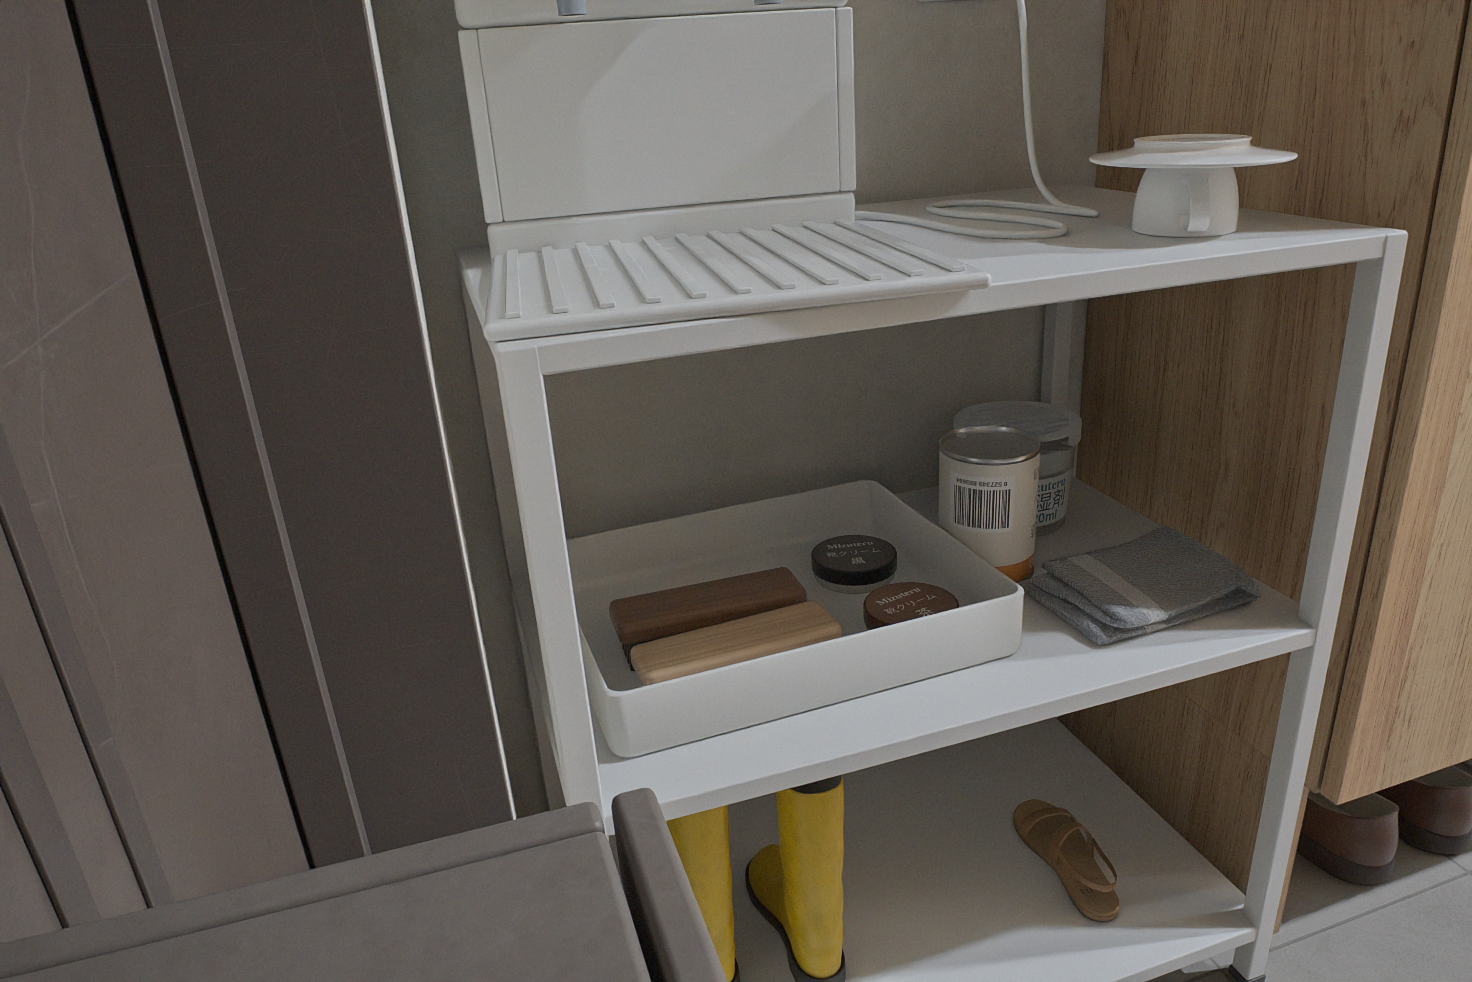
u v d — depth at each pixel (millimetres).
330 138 314
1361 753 782
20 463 196
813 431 952
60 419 221
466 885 78
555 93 651
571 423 877
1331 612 714
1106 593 738
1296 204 733
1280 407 782
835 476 977
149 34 280
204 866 264
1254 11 737
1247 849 903
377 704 387
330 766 377
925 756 1068
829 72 681
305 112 310
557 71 646
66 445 222
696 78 665
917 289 513
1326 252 599
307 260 325
